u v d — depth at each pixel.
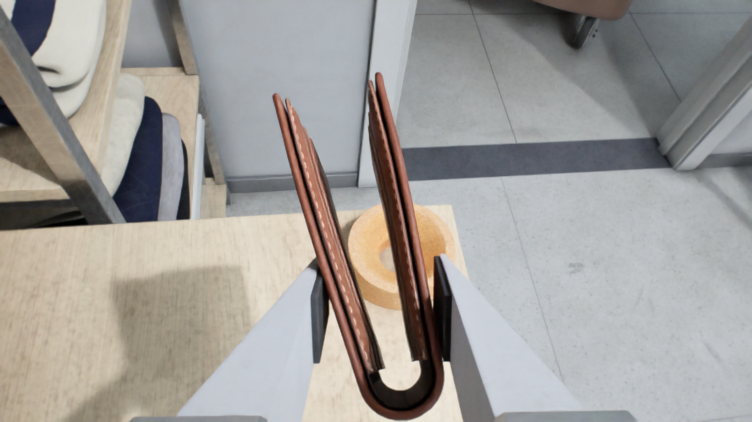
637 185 1.620
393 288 0.432
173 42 1.043
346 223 0.501
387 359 0.437
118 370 0.412
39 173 0.476
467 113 1.712
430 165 1.585
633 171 1.648
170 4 0.920
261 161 1.384
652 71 1.907
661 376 1.306
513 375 0.109
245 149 1.336
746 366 1.341
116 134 0.685
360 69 1.164
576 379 1.282
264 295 0.456
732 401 1.289
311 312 0.152
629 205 1.576
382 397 0.163
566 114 1.751
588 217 1.539
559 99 1.786
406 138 1.632
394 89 1.208
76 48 0.477
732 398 1.293
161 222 0.484
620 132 1.731
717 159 1.646
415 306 0.162
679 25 2.066
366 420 0.410
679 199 1.606
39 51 0.462
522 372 0.110
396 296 0.436
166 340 0.428
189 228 0.483
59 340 0.420
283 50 1.094
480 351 0.118
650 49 1.973
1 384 0.399
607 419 0.089
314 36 1.075
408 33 1.260
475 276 1.403
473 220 1.496
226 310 0.446
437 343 0.157
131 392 0.405
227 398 0.102
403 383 0.427
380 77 0.181
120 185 0.715
